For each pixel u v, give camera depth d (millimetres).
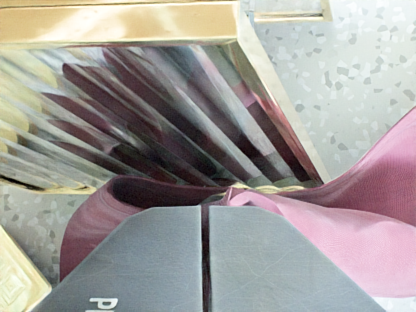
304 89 295
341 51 294
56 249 303
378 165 280
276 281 165
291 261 172
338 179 255
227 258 173
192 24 117
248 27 124
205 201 296
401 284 244
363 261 223
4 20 122
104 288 163
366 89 291
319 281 165
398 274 236
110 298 159
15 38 122
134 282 165
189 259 172
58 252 303
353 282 164
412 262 235
